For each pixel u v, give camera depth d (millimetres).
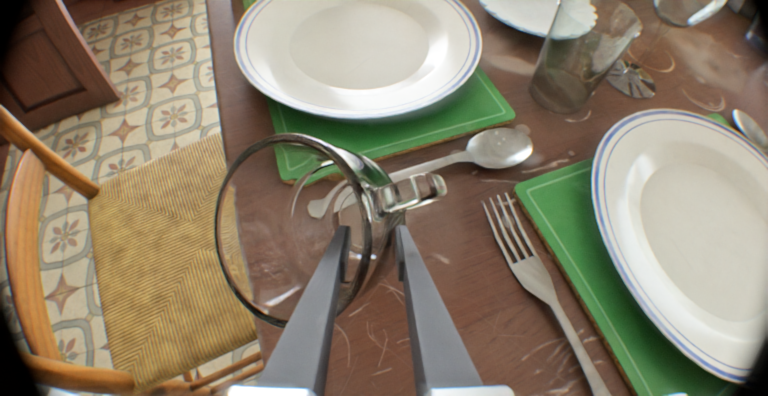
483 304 238
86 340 866
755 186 282
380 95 311
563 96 353
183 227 606
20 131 456
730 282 239
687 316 214
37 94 1146
